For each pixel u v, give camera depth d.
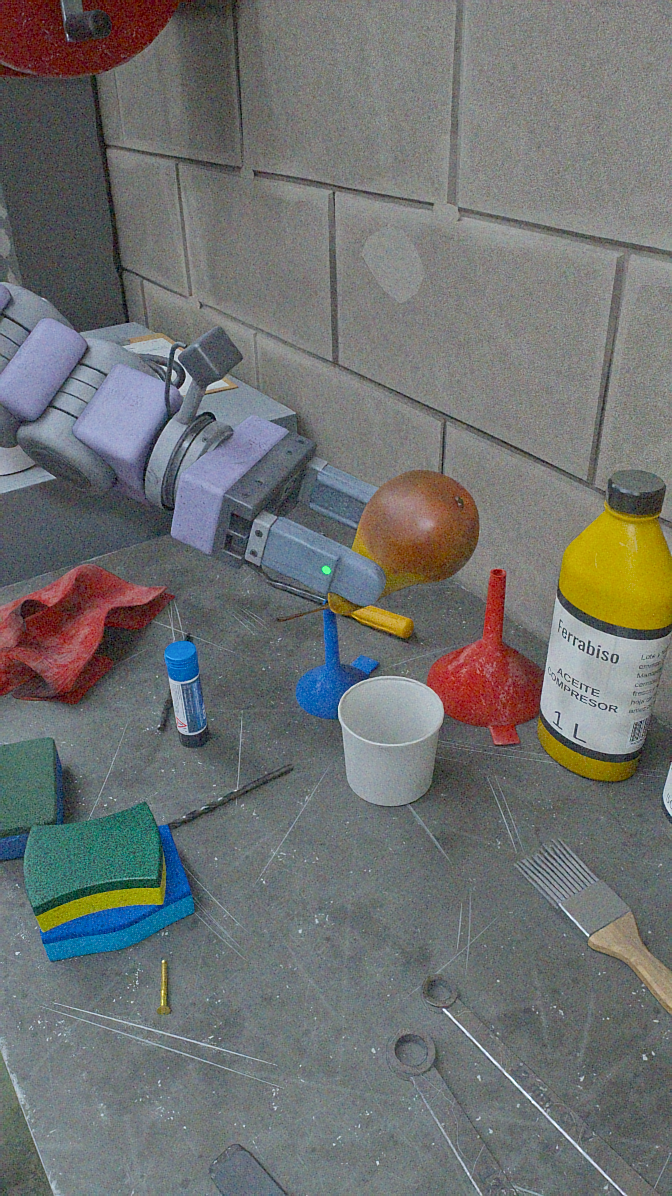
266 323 1.123
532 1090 0.468
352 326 0.961
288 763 0.696
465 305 0.793
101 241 1.449
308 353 1.071
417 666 0.798
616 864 0.603
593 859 0.607
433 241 0.800
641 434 0.670
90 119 1.348
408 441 0.946
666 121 0.563
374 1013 0.515
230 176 1.074
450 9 0.686
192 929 0.568
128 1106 0.471
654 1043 0.493
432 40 0.714
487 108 0.691
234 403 1.124
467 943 0.554
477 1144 0.444
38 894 0.529
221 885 0.597
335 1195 0.430
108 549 1.030
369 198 0.867
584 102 0.611
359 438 1.027
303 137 0.916
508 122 0.678
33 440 0.524
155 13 0.900
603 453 0.711
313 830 0.637
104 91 1.318
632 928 0.547
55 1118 0.465
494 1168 0.434
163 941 0.560
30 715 0.752
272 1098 0.473
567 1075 0.479
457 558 0.489
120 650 0.829
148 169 1.272
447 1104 0.462
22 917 0.577
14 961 0.549
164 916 0.562
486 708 0.725
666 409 0.643
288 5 0.862
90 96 1.332
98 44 0.884
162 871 0.553
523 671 0.742
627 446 0.686
